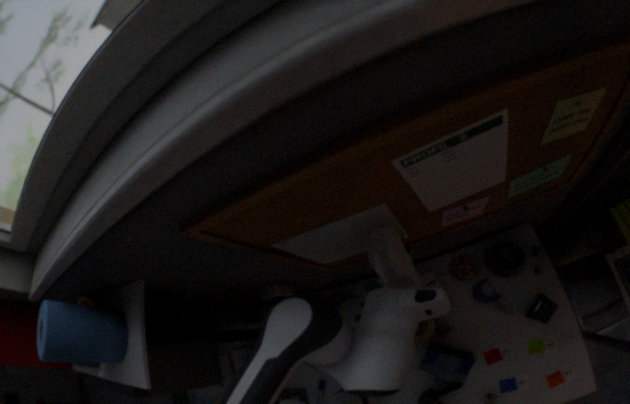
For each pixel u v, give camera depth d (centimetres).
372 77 18.7
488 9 10.6
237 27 23.8
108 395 312.4
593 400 74.0
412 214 44.4
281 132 23.1
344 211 38.3
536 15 12.3
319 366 33.4
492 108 22.0
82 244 28.9
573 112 22.8
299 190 30.8
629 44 11.3
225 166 25.9
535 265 66.4
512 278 69.1
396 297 35.4
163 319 64.7
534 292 63.6
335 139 25.2
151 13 18.1
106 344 45.1
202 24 22.4
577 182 50.7
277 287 77.7
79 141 30.4
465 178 35.1
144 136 23.4
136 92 28.3
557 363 50.6
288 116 21.4
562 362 49.8
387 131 23.0
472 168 32.7
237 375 27.7
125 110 30.4
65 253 30.2
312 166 26.1
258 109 16.9
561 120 24.3
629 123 27.5
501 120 23.8
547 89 19.4
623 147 30.6
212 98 17.2
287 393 89.2
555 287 60.4
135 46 21.0
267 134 22.9
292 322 29.2
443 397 58.0
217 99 16.6
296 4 19.3
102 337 44.9
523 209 60.8
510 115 23.2
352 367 29.7
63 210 44.1
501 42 15.4
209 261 51.0
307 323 28.7
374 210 39.9
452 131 24.9
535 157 32.7
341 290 98.3
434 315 35.4
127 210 24.5
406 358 29.1
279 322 29.9
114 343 46.8
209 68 21.8
